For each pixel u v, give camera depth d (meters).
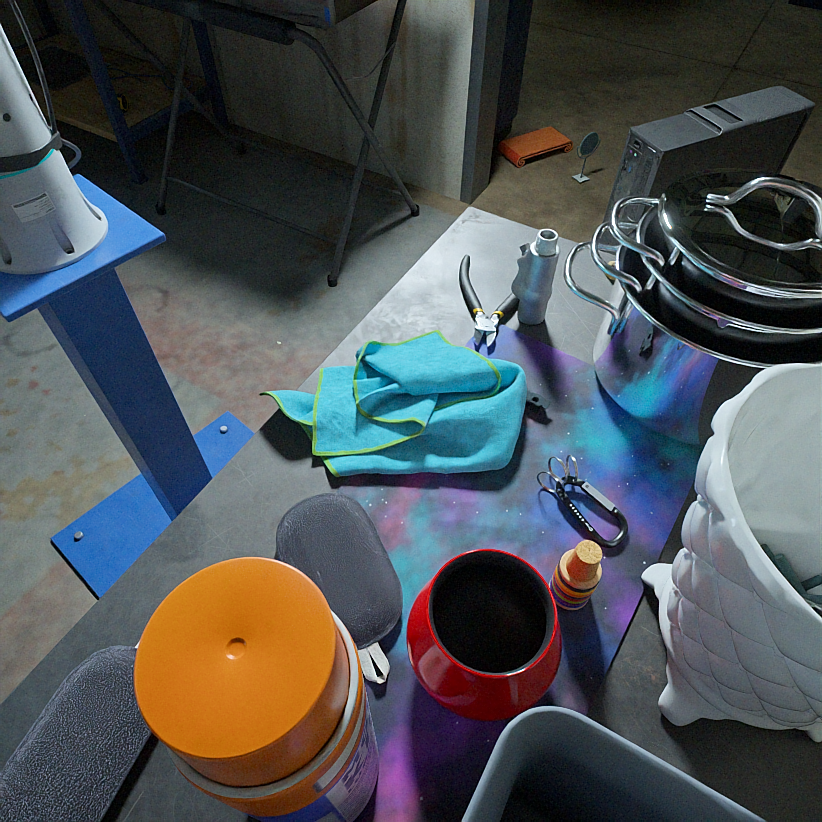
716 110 1.890
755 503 0.417
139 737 0.408
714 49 3.340
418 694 0.437
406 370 0.581
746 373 0.485
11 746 0.415
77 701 0.417
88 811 0.379
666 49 3.332
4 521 1.515
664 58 3.259
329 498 0.519
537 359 0.642
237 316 1.982
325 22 1.394
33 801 0.379
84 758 0.394
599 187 2.479
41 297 0.751
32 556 1.459
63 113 2.416
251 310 2.001
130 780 0.404
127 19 2.661
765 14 3.667
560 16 3.607
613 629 0.467
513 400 0.559
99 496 1.563
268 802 0.233
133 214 0.859
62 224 0.770
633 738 0.423
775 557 0.409
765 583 0.266
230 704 0.204
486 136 2.252
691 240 0.483
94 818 0.379
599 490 0.544
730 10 3.700
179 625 0.220
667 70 3.168
